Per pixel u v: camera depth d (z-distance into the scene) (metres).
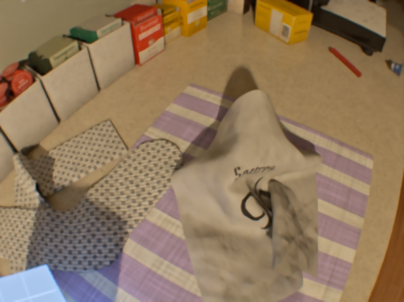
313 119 0.417
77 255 0.270
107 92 0.455
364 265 0.264
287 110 0.428
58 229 0.285
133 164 0.353
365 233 0.292
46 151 0.371
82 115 0.419
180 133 0.392
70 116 0.419
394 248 1.066
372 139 0.393
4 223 0.283
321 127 0.406
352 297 0.240
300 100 0.445
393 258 1.031
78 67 0.381
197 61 0.512
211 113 0.418
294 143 0.383
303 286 0.255
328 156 0.368
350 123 0.414
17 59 0.353
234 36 0.582
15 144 0.334
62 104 0.389
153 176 0.342
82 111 0.426
